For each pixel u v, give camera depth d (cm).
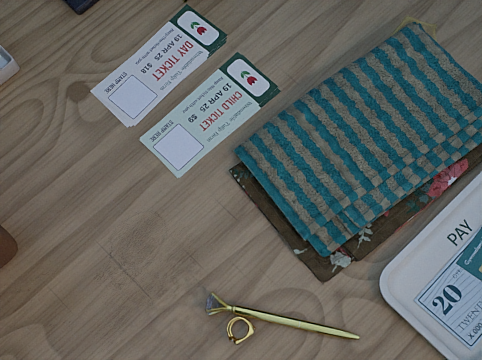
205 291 72.0
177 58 80.6
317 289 71.4
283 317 69.6
